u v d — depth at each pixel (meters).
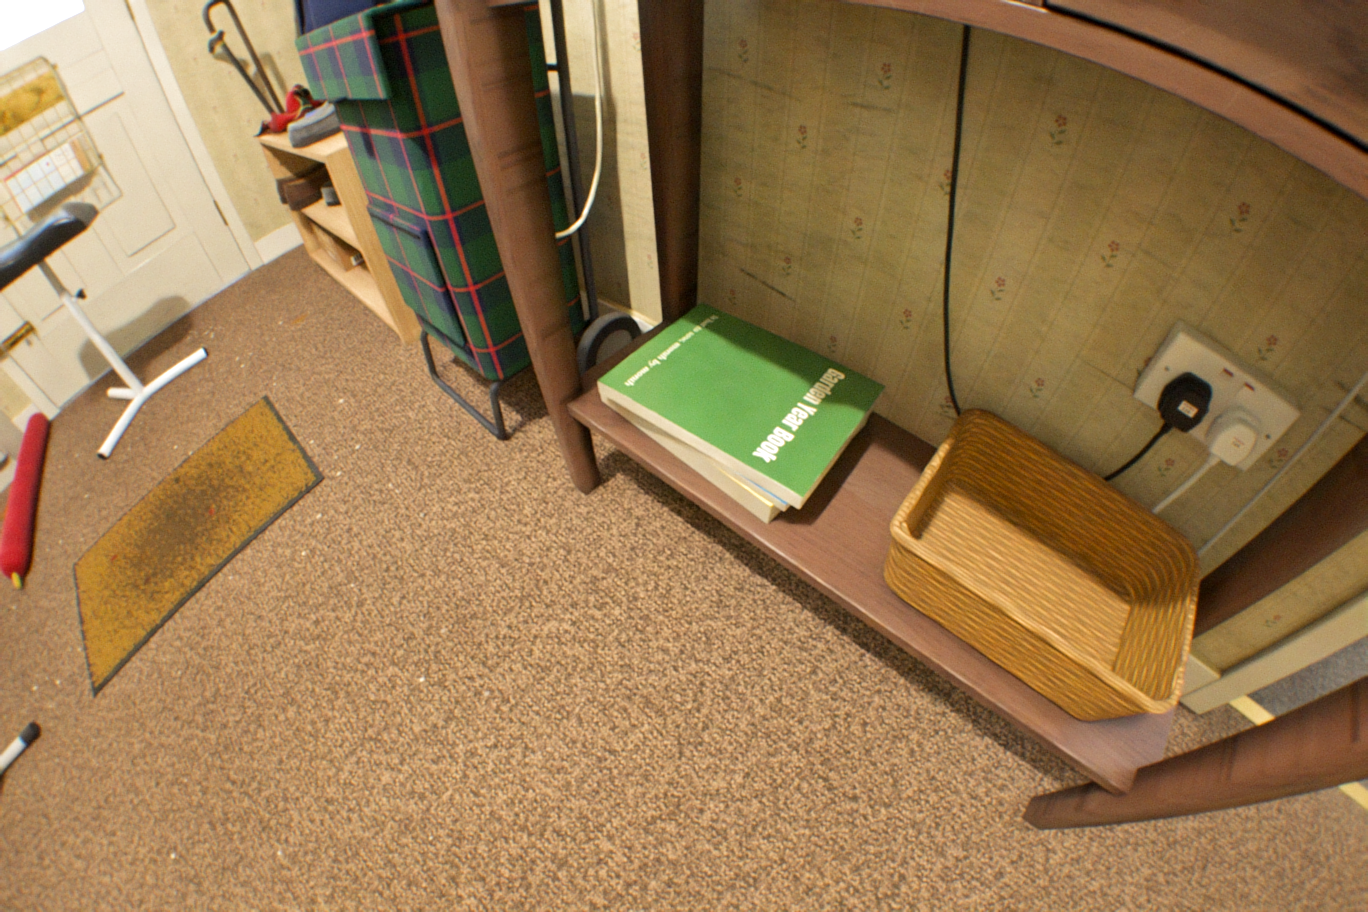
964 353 0.549
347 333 1.123
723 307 0.784
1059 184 0.362
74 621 0.623
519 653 0.648
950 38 0.340
